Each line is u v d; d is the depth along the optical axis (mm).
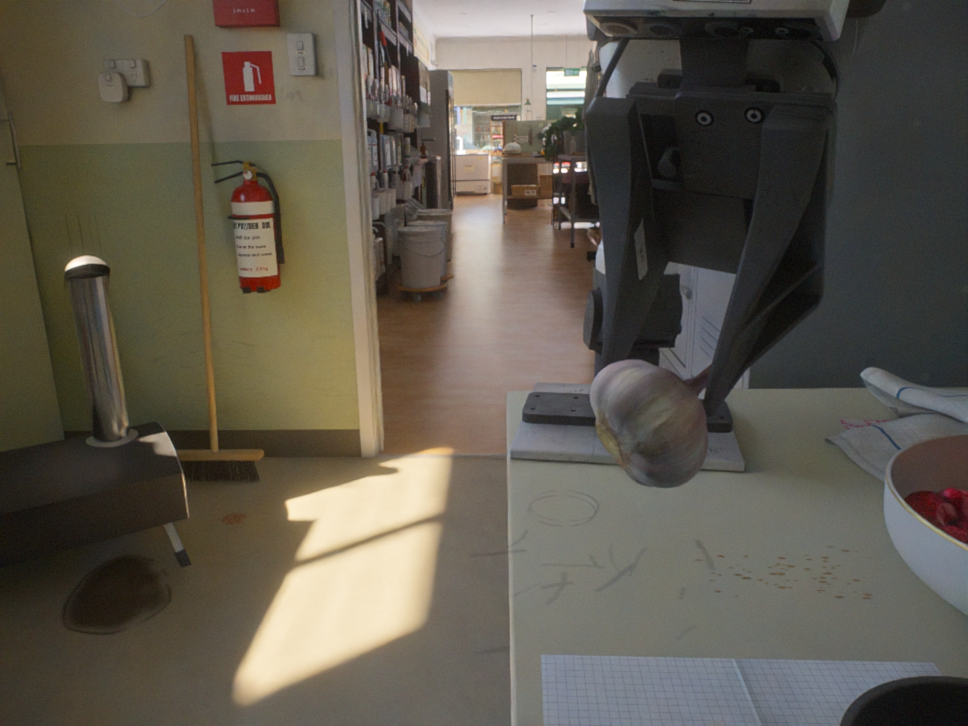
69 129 2325
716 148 310
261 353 2502
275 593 1801
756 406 810
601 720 371
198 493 2335
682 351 1293
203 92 2284
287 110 2291
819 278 332
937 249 895
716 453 663
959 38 833
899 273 904
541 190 12342
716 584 486
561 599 473
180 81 2278
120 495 1827
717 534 547
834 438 690
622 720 371
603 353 341
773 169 284
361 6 4562
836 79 345
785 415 782
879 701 229
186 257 2422
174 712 1425
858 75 846
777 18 253
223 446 2596
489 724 1381
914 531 447
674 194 344
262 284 2302
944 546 423
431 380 3422
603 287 683
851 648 422
